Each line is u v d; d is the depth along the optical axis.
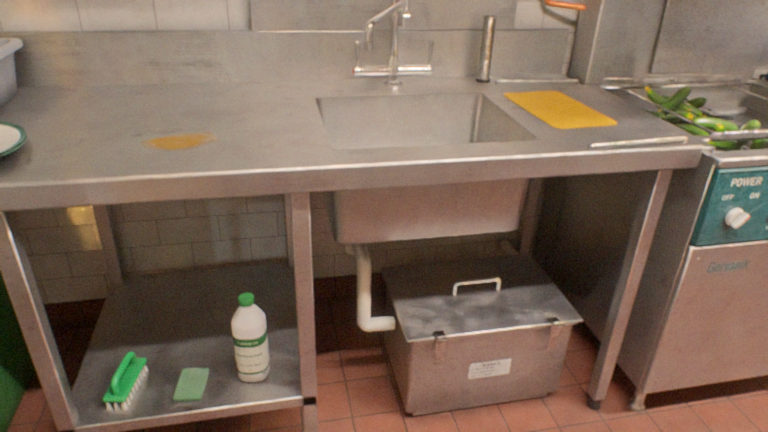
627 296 1.539
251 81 1.711
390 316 1.797
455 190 1.367
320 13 1.659
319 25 1.674
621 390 1.825
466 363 1.621
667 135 1.409
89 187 1.053
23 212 1.788
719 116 1.675
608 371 1.673
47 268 1.895
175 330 1.671
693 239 1.407
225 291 1.848
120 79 1.630
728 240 1.418
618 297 1.560
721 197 1.344
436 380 1.628
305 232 1.231
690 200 1.402
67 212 1.818
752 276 1.504
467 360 1.616
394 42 1.660
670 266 1.491
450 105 1.690
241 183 1.113
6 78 1.441
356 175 1.159
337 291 2.192
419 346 1.550
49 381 1.273
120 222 1.872
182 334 1.656
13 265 1.125
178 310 1.754
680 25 1.780
